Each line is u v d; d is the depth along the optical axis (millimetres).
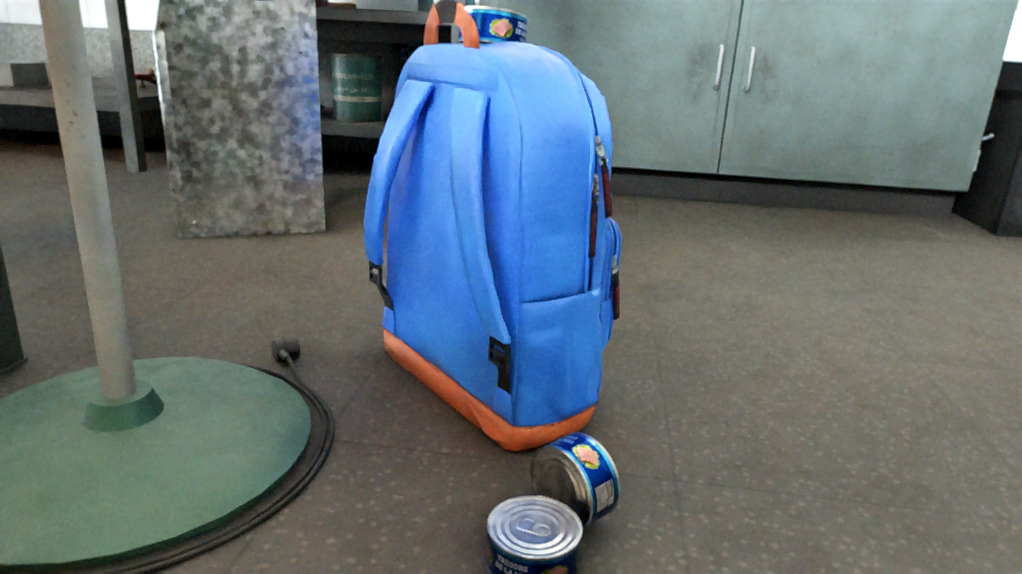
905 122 1948
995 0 1824
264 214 1569
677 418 897
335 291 1266
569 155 727
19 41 2682
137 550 618
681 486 760
